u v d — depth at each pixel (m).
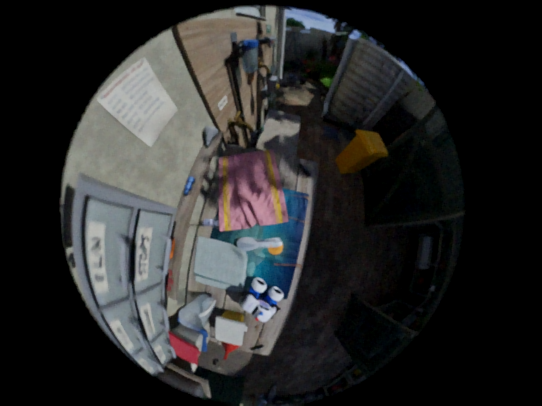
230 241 0.443
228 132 0.533
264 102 1.014
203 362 0.300
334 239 1.187
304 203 0.466
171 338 0.178
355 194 1.289
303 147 1.434
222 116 0.428
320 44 1.102
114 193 0.060
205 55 0.153
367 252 1.131
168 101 0.176
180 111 0.233
